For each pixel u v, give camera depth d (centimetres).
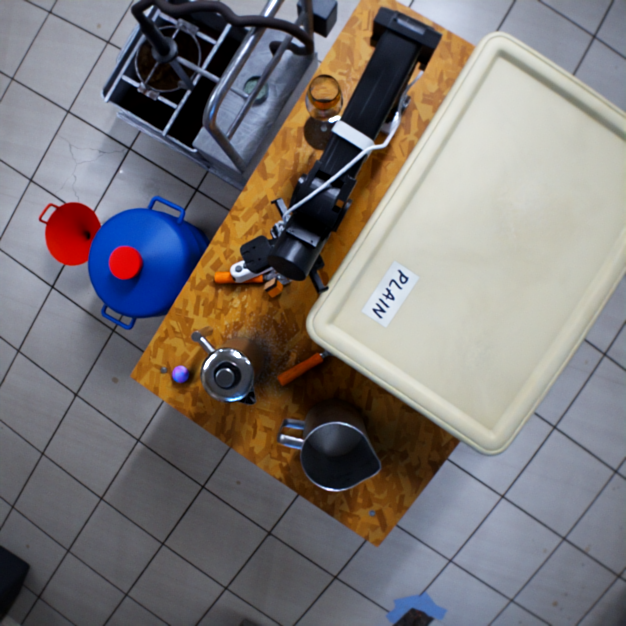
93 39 191.6
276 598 192.3
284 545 190.1
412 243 85.1
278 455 114.9
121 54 159.8
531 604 170.8
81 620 212.4
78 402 204.0
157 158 189.6
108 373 200.2
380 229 85.1
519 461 169.2
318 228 72.1
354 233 107.9
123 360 198.4
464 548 175.4
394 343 87.0
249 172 143.3
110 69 191.0
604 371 160.5
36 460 210.5
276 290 109.7
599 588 164.6
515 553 171.3
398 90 62.3
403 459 109.0
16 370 209.2
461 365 84.7
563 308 80.2
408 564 180.3
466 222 82.9
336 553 185.9
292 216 75.4
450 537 176.3
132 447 200.4
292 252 72.0
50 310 203.7
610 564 163.2
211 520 195.6
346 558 185.2
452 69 100.6
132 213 151.0
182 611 201.5
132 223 150.2
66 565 211.5
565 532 166.7
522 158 79.9
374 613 184.3
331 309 87.8
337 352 88.2
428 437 107.5
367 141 64.2
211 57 148.0
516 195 80.7
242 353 96.1
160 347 119.1
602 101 75.1
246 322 114.3
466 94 80.1
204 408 117.9
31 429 209.8
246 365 95.5
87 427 204.0
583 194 78.0
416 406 85.9
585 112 76.7
